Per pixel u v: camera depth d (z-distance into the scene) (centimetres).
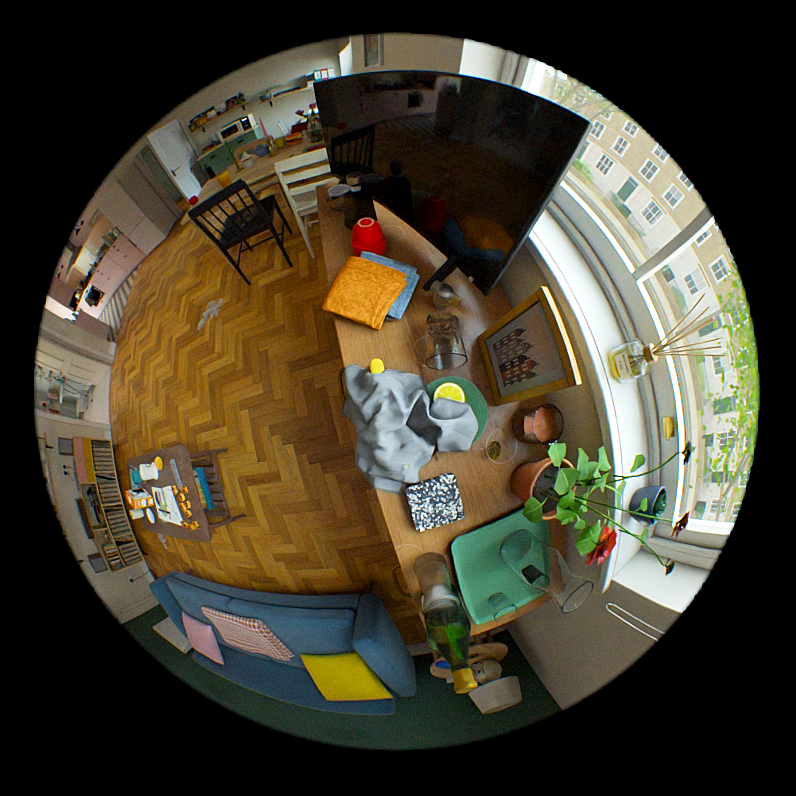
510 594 37.3
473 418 40.2
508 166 17.2
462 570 39.2
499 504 42.3
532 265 39.1
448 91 9.1
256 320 134.4
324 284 138.6
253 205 101.6
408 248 52.3
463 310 49.3
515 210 22.9
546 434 39.4
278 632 60.6
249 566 105.6
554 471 34.6
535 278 40.0
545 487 33.9
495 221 27.6
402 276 47.0
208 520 110.2
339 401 126.0
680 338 12.4
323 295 137.1
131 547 70.9
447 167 24.8
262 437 121.9
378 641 54.2
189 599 58.0
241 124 72.4
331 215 55.0
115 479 92.1
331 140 35.5
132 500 54.3
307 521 114.1
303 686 35.5
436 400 40.3
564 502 25.2
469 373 46.9
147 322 137.5
